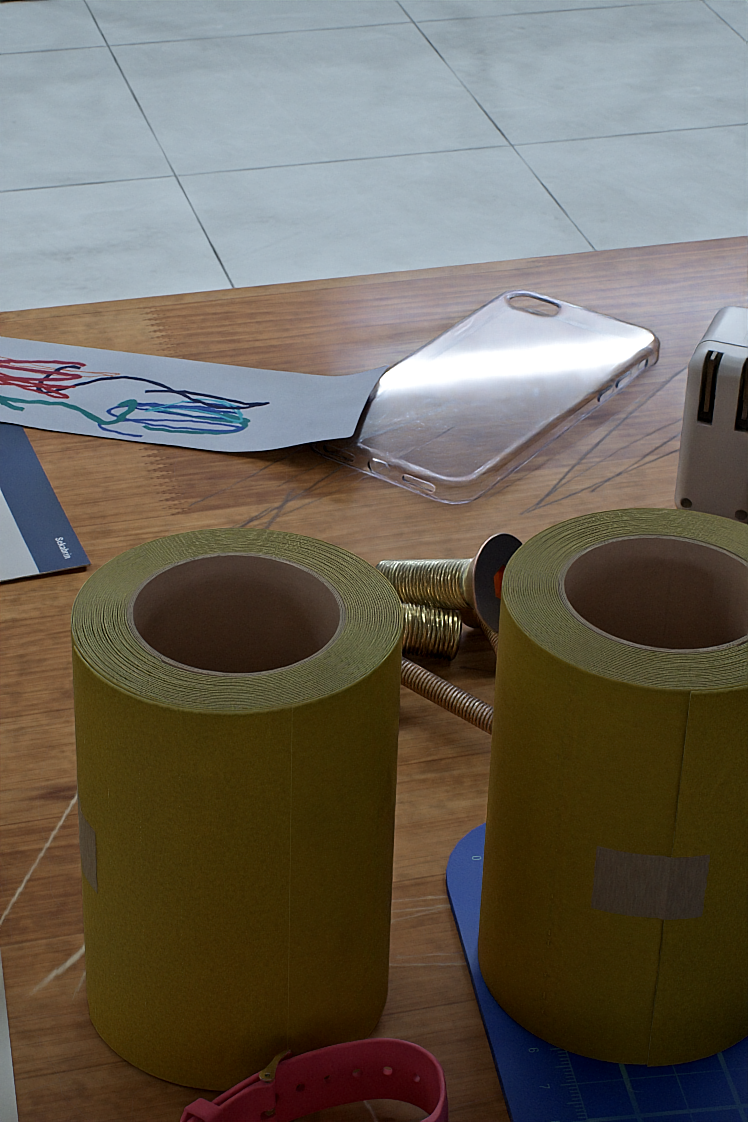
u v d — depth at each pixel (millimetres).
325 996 628
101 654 589
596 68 3212
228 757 579
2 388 927
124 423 910
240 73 3166
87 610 604
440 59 3222
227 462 890
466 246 2775
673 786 594
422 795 737
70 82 3127
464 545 850
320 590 619
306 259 2738
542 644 592
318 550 630
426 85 3150
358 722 590
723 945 625
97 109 3060
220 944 608
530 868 625
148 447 897
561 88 3154
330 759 588
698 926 618
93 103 3074
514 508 870
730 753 591
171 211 2828
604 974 627
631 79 3184
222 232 2787
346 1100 629
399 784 741
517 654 603
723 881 612
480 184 2910
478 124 3054
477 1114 631
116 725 586
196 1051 628
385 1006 662
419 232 2801
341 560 626
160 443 898
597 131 3046
